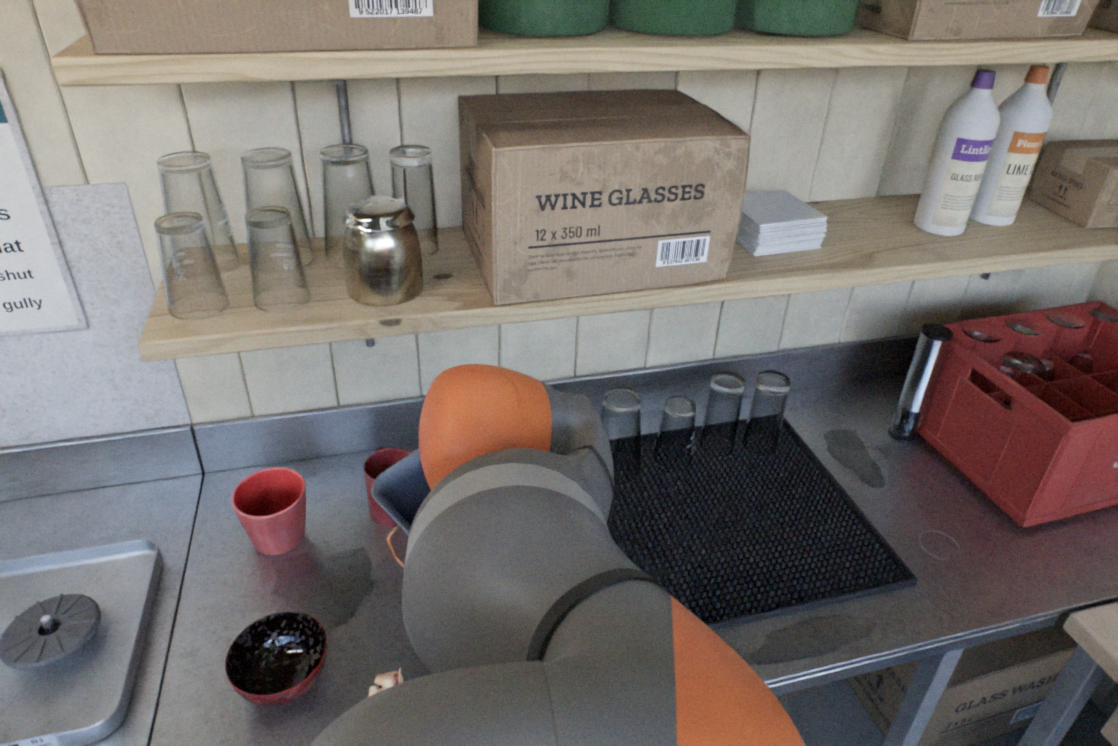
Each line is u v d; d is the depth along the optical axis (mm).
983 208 1268
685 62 874
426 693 289
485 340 1322
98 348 1144
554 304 996
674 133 950
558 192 920
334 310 954
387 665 992
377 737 270
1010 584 1142
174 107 1007
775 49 895
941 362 1338
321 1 750
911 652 1051
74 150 1002
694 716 283
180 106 1008
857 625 1069
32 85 952
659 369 1439
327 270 1048
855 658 1023
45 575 1089
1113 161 1249
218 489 1260
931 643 1053
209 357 1202
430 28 793
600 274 997
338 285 1012
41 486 1223
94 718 911
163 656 991
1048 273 1610
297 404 1288
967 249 1186
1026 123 1183
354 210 930
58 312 1094
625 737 267
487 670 304
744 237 1157
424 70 804
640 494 1272
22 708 919
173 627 1035
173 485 1264
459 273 1054
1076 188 1286
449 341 1304
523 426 613
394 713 280
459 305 976
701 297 1053
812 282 1092
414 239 961
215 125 1031
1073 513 1252
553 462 505
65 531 1170
